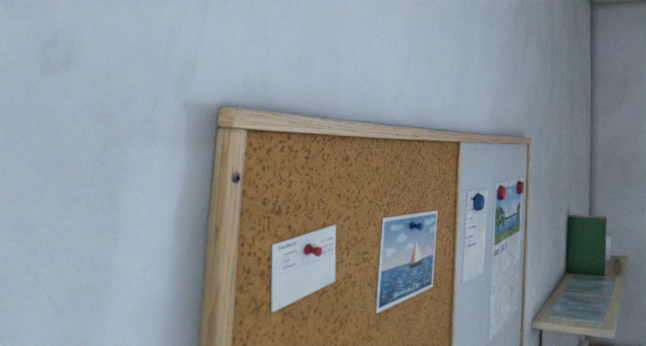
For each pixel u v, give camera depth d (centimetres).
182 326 28.6
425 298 60.6
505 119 101.8
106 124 25.0
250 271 33.3
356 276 46.3
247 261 33.1
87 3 24.2
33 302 21.0
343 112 47.9
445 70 72.8
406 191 57.3
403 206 56.4
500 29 100.2
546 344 137.6
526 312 115.1
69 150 23.0
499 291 90.5
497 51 97.8
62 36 22.9
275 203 36.4
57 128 22.5
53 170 22.2
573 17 198.8
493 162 89.6
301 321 38.1
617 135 242.7
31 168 21.3
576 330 116.3
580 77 214.0
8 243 20.3
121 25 26.1
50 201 22.0
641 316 219.8
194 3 31.2
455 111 76.0
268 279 35.0
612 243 232.0
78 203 23.2
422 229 60.6
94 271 23.8
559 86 163.4
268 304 34.7
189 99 30.6
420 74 64.8
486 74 90.9
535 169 127.0
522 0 118.5
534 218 124.8
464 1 81.1
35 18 21.7
